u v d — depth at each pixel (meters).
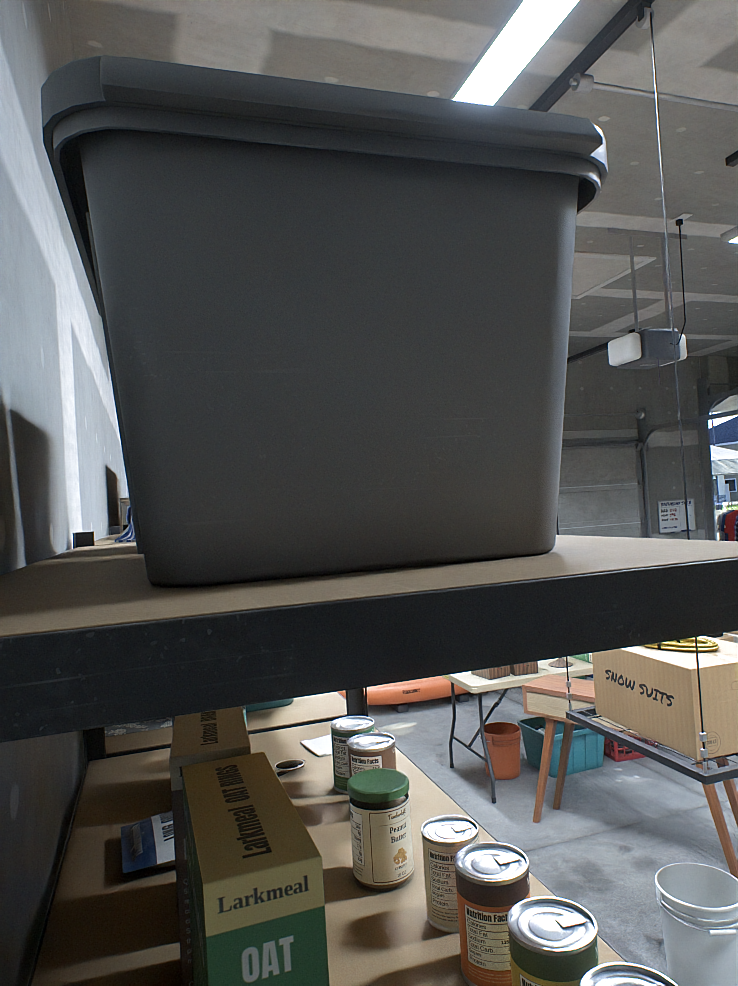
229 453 0.445
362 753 1.057
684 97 2.638
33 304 1.111
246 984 0.376
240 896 0.377
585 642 0.386
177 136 0.424
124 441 0.484
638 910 2.968
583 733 4.448
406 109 0.436
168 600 0.383
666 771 4.403
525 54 2.360
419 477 0.486
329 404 0.463
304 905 0.389
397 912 0.807
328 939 0.764
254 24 2.220
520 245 0.501
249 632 0.327
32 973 0.739
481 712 4.202
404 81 2.569
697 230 4.253
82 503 1.724
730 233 4.266
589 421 7.838
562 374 0.524
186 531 0.440
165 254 0.426
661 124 2.987
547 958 0.558
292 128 0.431
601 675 2.690
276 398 0.452
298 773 1.253
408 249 0.474
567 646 0.382
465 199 0.485
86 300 2.217
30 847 0.847
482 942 0.666
